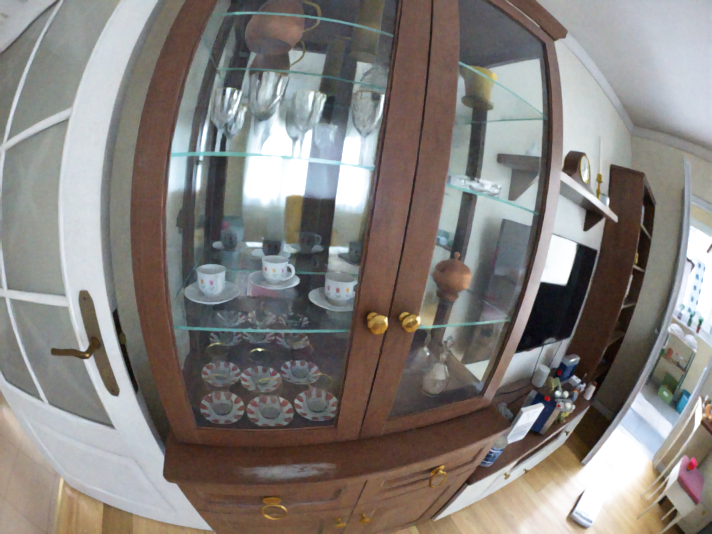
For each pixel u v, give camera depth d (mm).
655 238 1109
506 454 814
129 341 685
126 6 135
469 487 740
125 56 206
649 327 1158
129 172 536
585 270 1116
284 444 513
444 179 409
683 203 698
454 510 858
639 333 1268
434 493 685
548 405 871
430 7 286
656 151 876
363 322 456
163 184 298
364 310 449
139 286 329
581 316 1448
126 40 188
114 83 222
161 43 409
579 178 819
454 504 797
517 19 314
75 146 232
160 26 373
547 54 364
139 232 306
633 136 1109
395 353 500
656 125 698
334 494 512
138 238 308
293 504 492
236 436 473
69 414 361
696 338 942
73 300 313
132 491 503
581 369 1347
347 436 553
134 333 684
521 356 1290
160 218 311
